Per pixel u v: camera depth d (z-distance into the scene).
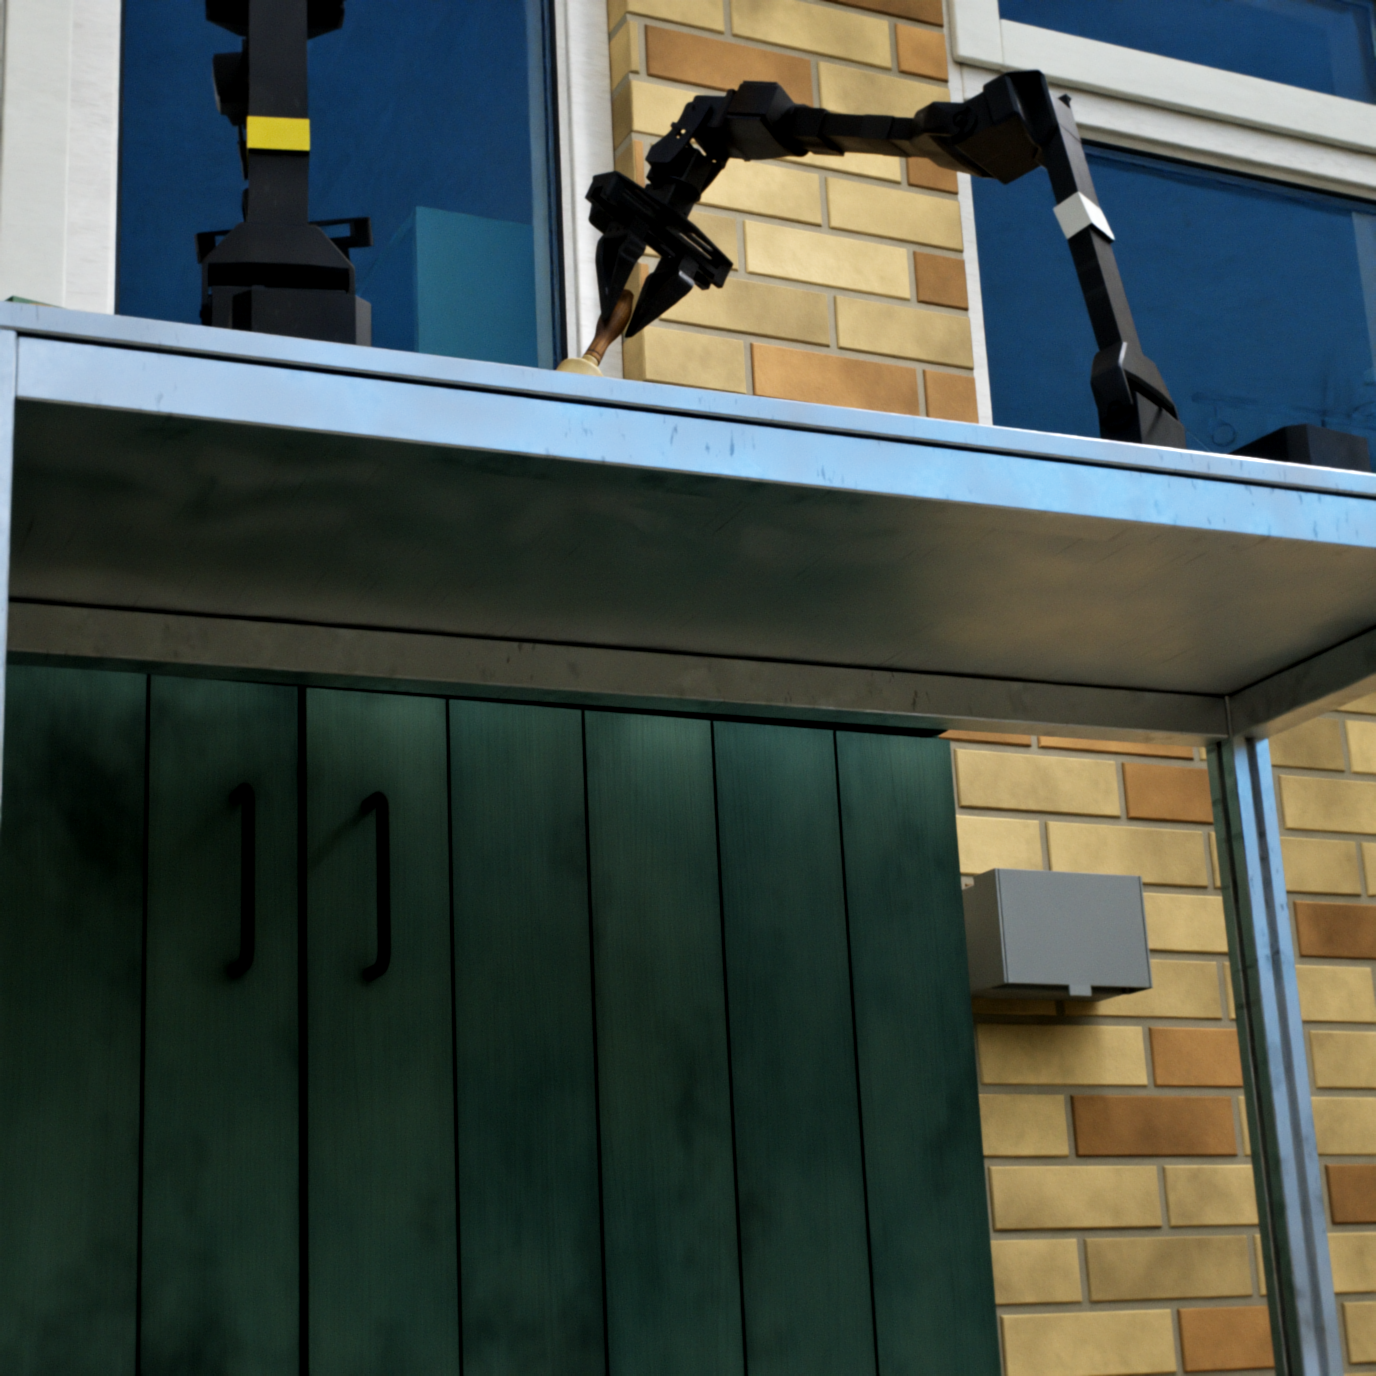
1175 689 2.059
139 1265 1.688
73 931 1.726
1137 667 1.990
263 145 1.633
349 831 1.837
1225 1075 2.684
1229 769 2.070
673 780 1.971
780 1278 1.889
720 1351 1.851
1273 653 1.970
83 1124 1.692
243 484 1.503
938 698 1.966
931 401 2.766
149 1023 1.731
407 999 1.820
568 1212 1.829
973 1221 1.978
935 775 2.083
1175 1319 2.571
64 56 2.450
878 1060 1.981
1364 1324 2.671
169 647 1.721
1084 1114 2.589
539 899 1.890
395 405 1.353
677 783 1.972
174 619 1.729
